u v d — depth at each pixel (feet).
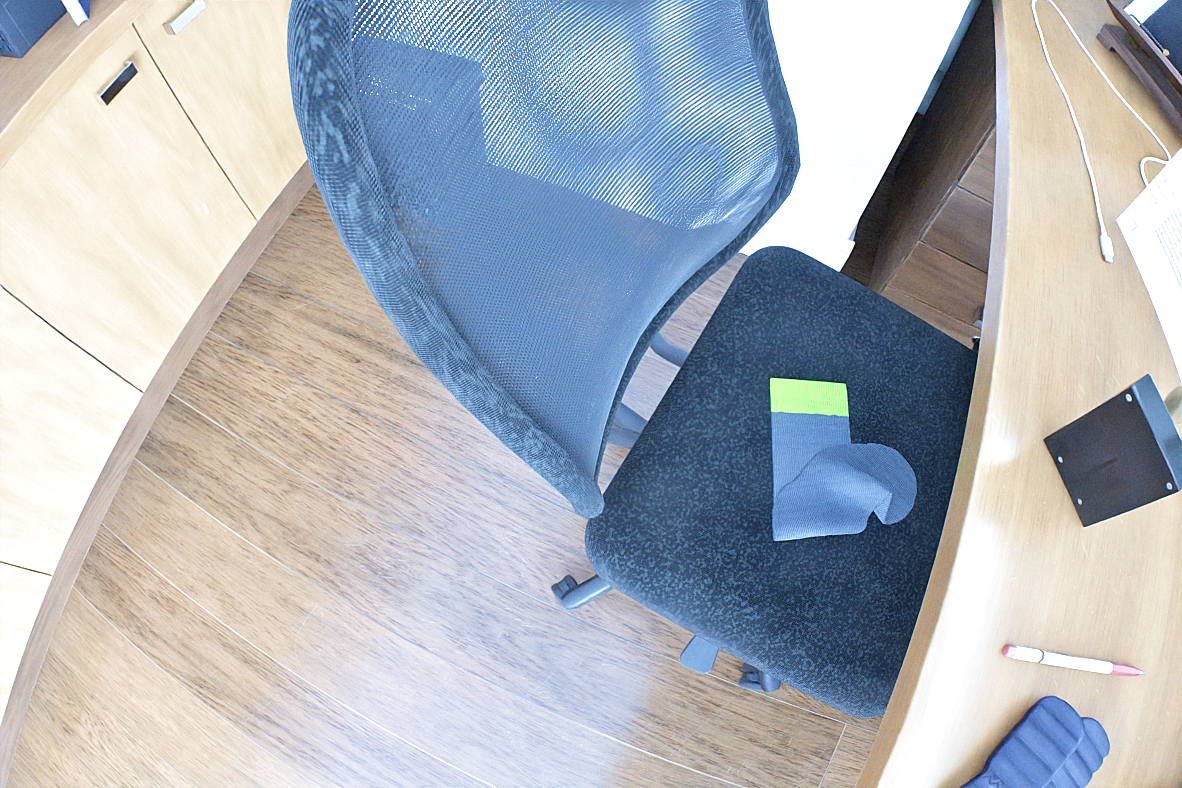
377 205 0.798
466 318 1.188
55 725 2.937
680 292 2.359
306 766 3.018
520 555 3.535
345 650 3.303
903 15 2.289
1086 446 1.097
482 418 1.246
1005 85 1.760
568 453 1.532
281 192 4.280
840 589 1.988
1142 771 0.916
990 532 1.171
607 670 3.285
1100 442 1.052
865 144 3.057
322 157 0.713
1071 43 1.898
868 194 3.356
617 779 3.043
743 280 2.453
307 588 3.436
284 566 3.482
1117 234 1.496
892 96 2.706
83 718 2.989
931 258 3.072
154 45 2.484
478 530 3.589
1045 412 1.274
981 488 1.209
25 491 2.644
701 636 2.061
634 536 2.054
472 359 1.137
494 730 3.150
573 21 1.238
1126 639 1.052
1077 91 1.762
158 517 3.571
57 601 3.209
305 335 4.077
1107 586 1.106
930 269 3.146
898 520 2.069
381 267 0.864
